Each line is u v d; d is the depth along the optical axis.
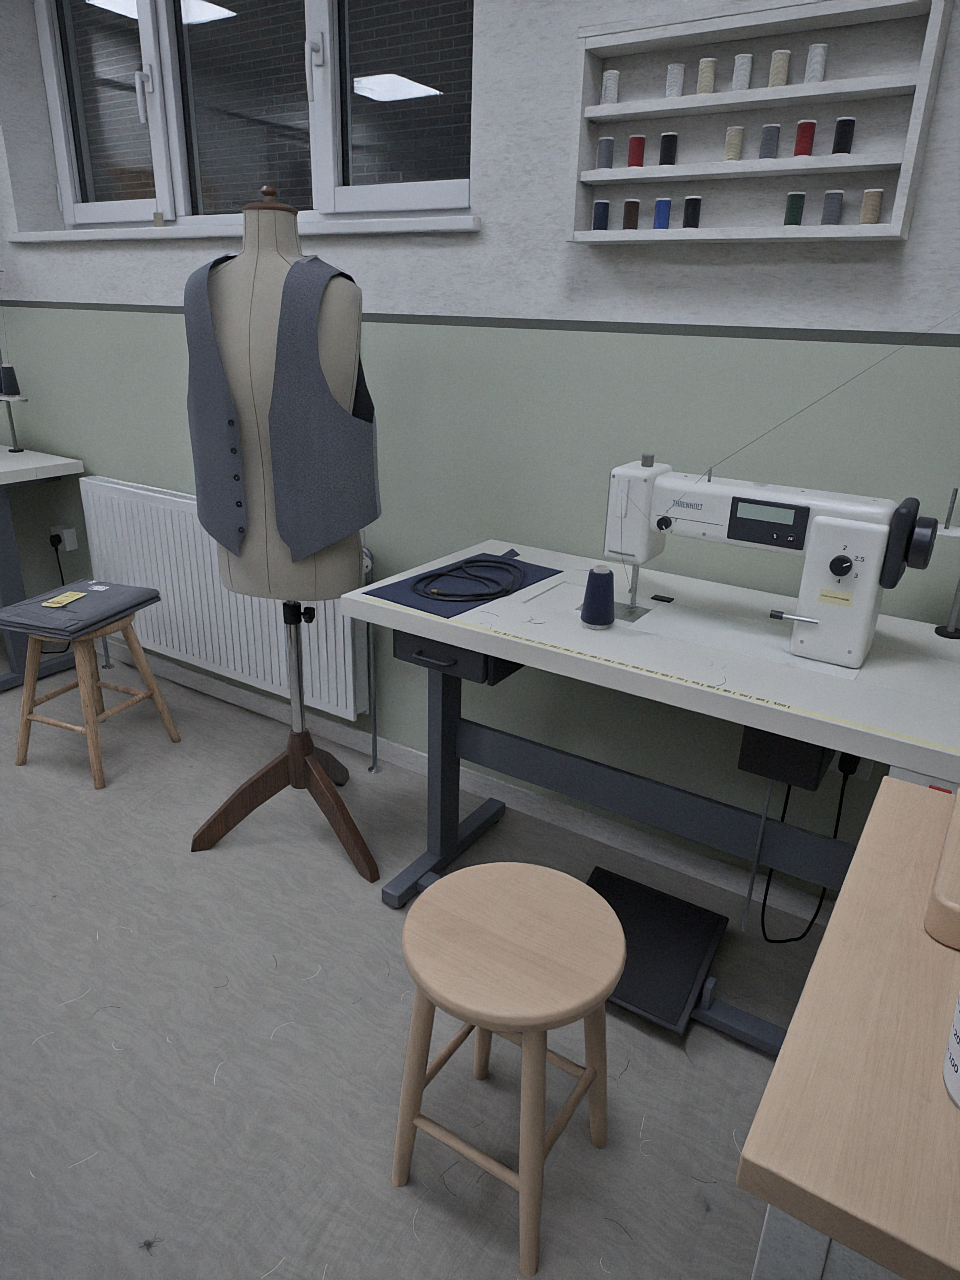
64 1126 1.385
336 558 1.809
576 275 1.773
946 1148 0.527
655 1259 1.217
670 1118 1.431
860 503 1.290
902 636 1.500
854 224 1.462
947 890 0.701
